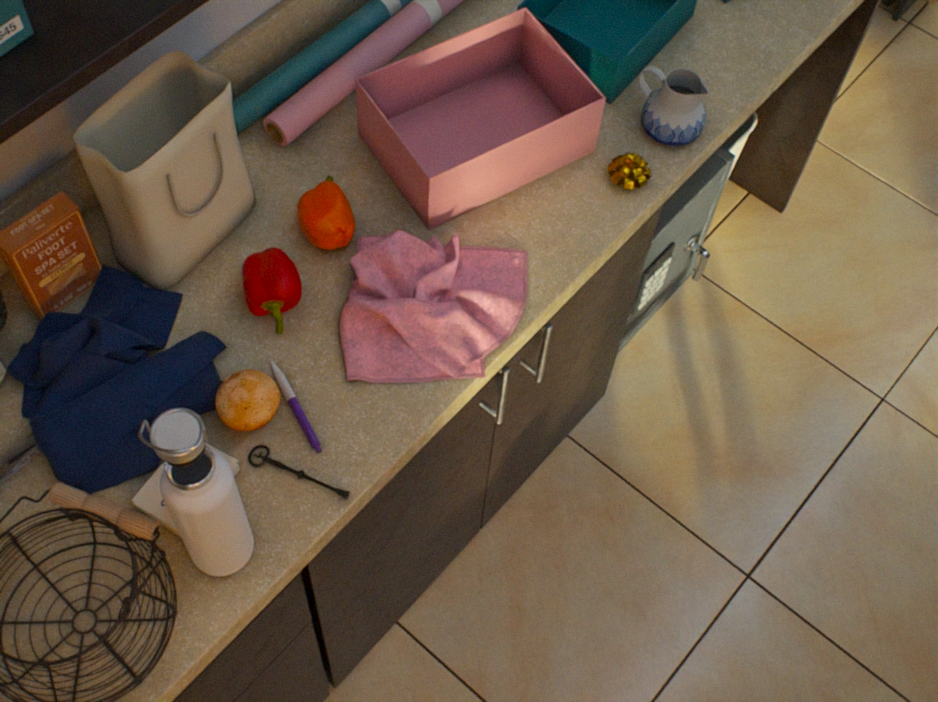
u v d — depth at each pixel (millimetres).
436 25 1751
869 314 2586
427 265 1490
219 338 1450
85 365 1364
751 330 2553
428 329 1450
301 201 1489
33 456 1356
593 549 2272
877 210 2743
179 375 1398
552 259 1532
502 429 1847
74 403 1350
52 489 1207
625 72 1651
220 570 1262
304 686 1832
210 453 1114
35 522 1314
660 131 1617
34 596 1269
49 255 1378
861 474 2378
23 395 1396
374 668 2135
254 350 1442
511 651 2161
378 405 1408
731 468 2375
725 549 2282
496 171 1528
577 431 2407
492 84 1686
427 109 1656
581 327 1855
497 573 2239
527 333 1484
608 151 1633
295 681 1769
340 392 1416
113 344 1369
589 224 1564
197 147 1361
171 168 1337
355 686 2117
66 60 1066
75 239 1396
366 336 1445
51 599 1268
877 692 2145
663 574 2250
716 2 1799
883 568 2273
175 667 1234
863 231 2708
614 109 1675
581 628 2188
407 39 1693
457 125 1643
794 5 1802
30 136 1402
